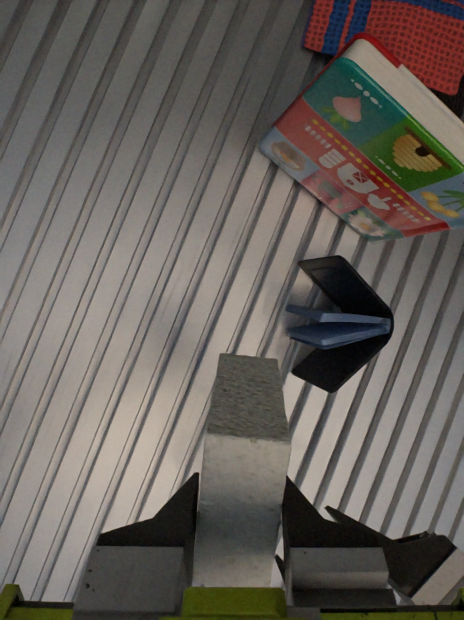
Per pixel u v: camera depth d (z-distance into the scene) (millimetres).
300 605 186
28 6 459
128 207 479
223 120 496
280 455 223
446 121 329
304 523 214
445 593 252
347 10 504
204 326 500
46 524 473
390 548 266
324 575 188
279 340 520
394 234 486
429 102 325
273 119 507
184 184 489
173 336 506
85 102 464
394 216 446
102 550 198
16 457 465
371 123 344
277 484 227
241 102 499
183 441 501
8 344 458
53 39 455
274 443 222
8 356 458
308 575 188
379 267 556
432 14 490
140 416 502
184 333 496
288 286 532
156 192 483
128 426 487
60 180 473
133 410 488
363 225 505
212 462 225
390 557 264
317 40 503
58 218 463
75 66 471
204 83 490
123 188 476
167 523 215
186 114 486
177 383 497
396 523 563
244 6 507
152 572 189
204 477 227
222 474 226
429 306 560
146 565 191
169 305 491
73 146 471
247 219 506
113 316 491
